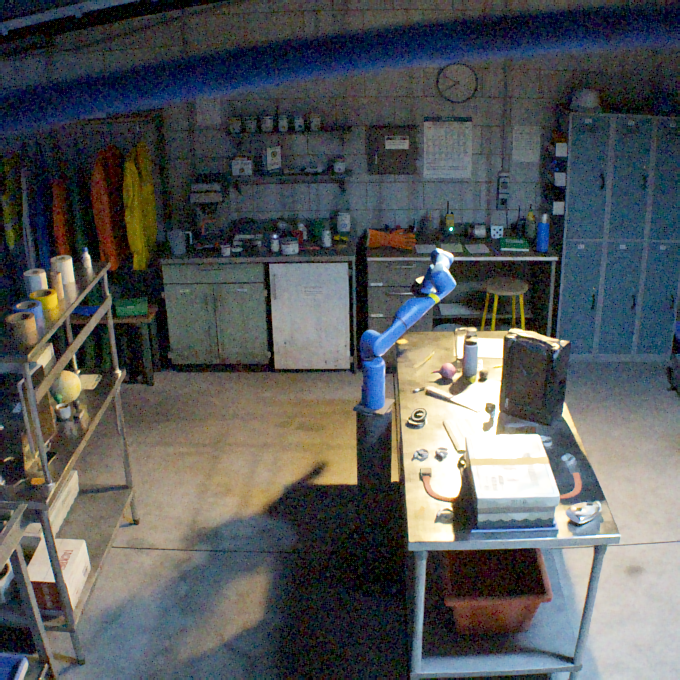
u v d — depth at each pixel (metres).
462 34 0.369
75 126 5.872
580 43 0.369
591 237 5.574
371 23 5.519
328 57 0.376
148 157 5.673
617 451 4.804
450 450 3.222
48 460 3.200
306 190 5.999
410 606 3.328
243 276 5.617
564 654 3.007
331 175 5.728
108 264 3.744
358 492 3.745
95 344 6.483
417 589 2.815
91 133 5.889
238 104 5.775
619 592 3.646
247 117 5.664
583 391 5.534
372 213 6.045
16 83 5.755
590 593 2.804
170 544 4.124
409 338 4.230
